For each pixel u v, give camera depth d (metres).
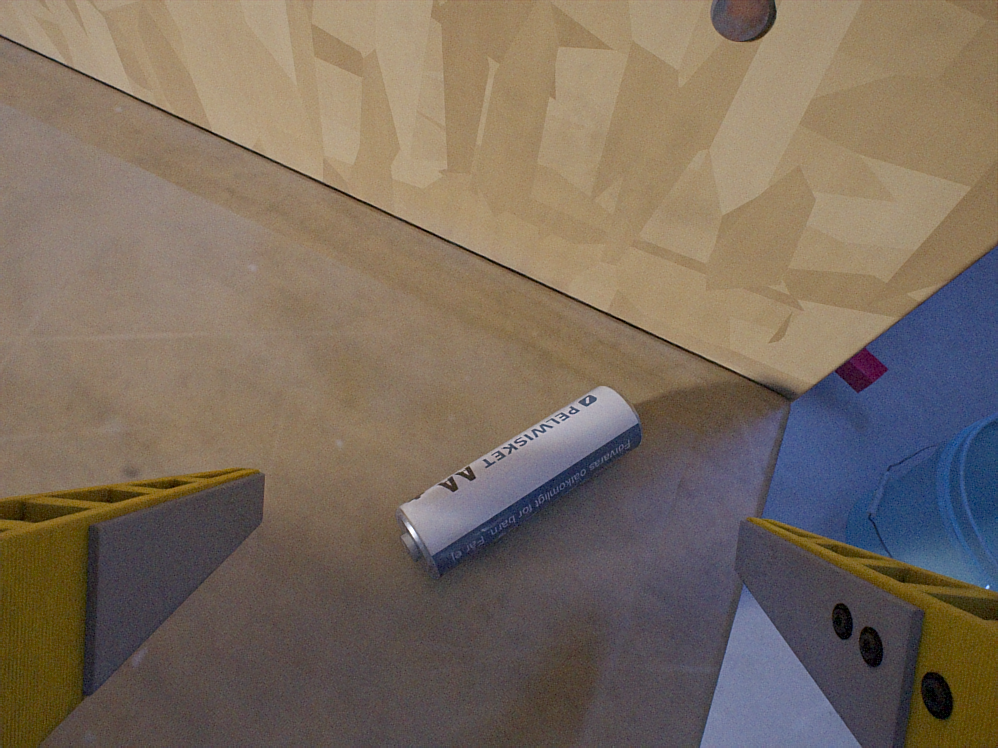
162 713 0.103
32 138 0.155
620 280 0.139
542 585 0.119
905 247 0.102
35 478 0.118
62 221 0.145
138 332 0.134
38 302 0.135
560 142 0.116
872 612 0.061
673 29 0.091
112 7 0.142
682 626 0.118
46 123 0.157
